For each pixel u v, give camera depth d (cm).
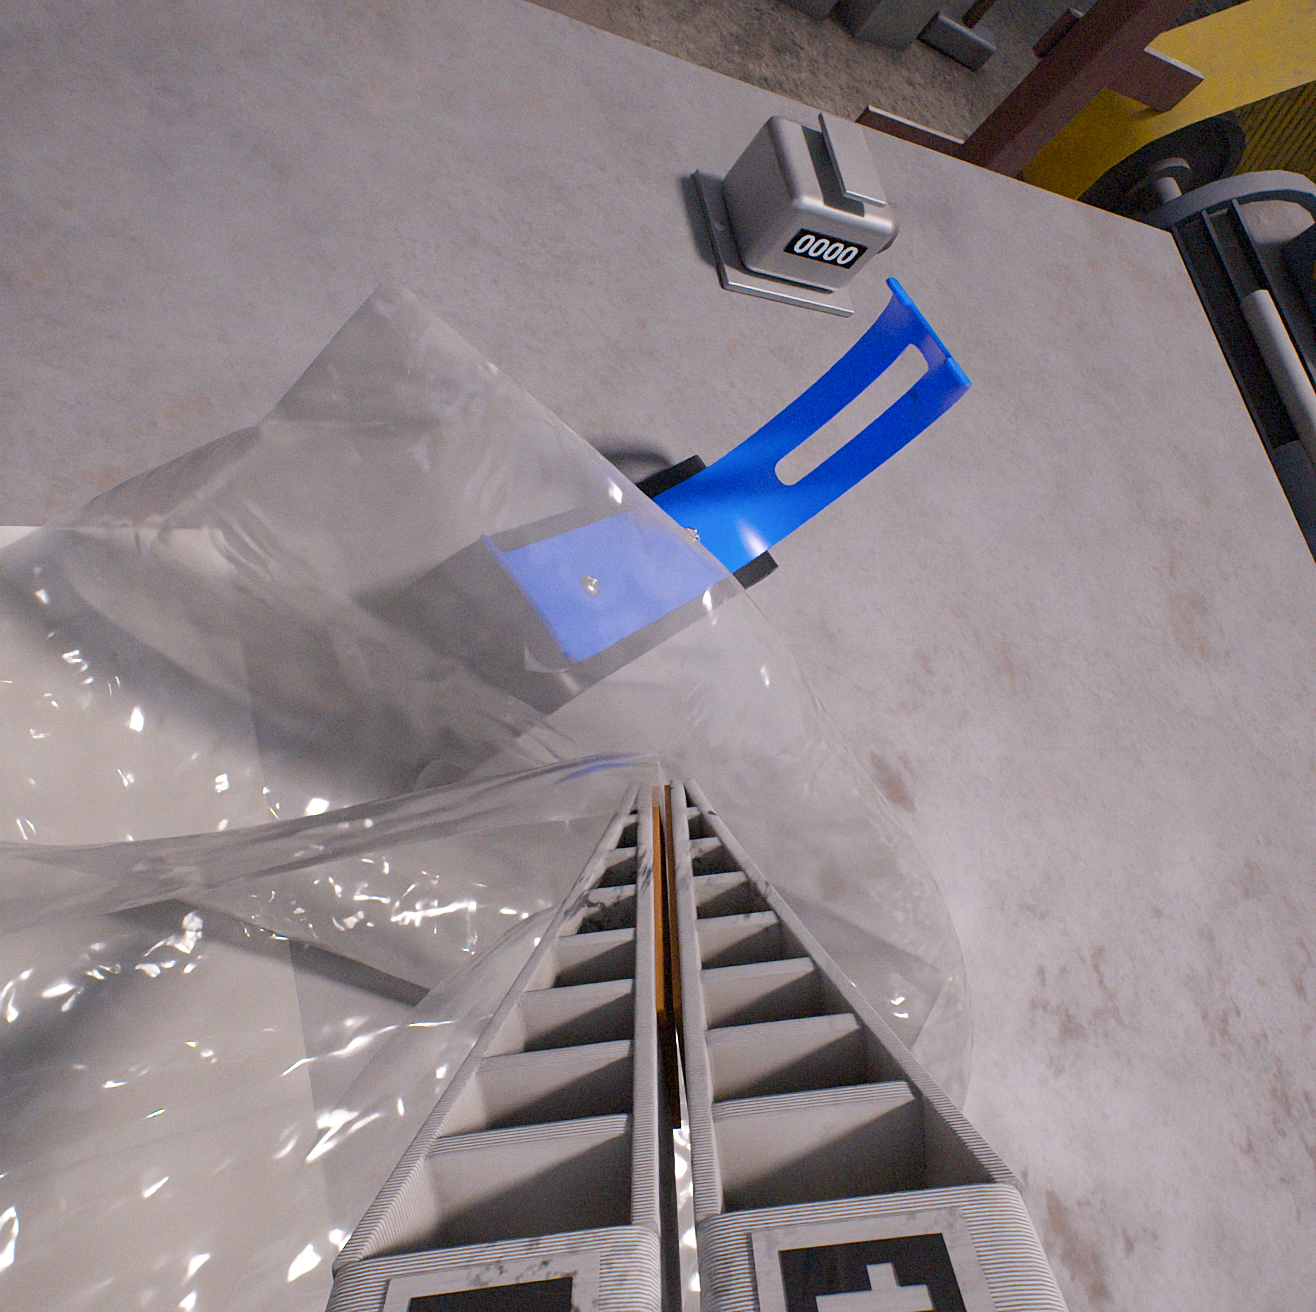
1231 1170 41.4
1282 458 93.9
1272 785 52.8
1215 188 101.5
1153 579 54.6
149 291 32.5
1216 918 46.7
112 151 33.7
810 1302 8.5
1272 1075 44.6
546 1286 8.9
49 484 28.9
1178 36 107.4
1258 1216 41.2
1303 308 98.5
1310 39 104.3
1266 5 106.3
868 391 48.7
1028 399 55.2
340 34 40.4
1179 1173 40.0
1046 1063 38.8
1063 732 46.4
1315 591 62.6
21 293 30.5
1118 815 46.1
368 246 37.3
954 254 56.9
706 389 43.3
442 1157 10.6
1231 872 48.5
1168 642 53.1
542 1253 9.3
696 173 47.8
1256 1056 44.6
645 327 42.8
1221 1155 41.4
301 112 38.1
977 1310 8.3
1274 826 51.6
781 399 45.4
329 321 35.3
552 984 13.8
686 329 44.0
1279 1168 42.7
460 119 42.0
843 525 44.3
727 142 50.4
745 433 43.5
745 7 210.9
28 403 29.4
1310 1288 41.1
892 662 42.7
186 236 33.9
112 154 33.7
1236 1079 43.5
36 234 31.4
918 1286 8.6
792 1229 9.2
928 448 49.3
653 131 47.8
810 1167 10.7
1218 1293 38.7
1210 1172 40.8
